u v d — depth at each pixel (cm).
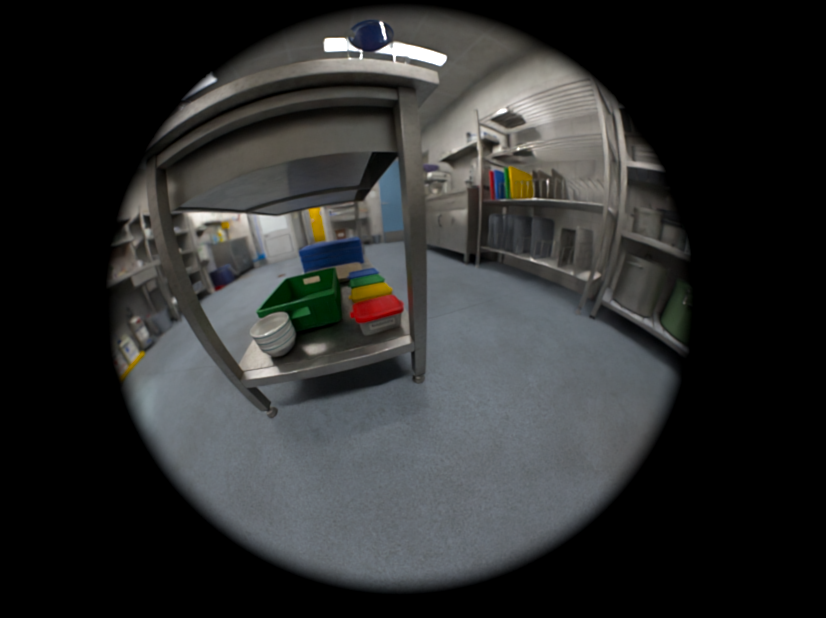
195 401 36.6
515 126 93.9
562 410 34.3
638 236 31.8
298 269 246.1
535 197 95.5
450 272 164.5
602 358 44.2
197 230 177.1
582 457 18.5
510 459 27.7
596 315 71.9
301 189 47.2
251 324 99.4
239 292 177.4
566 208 92.3
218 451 23.7
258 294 158.7
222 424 33.2
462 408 45.3
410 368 63.0
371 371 62.8
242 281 237.1
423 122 217.6
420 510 20.8
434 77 15.4
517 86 65.7
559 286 117.2
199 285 169.7
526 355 59.7
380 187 338.1
